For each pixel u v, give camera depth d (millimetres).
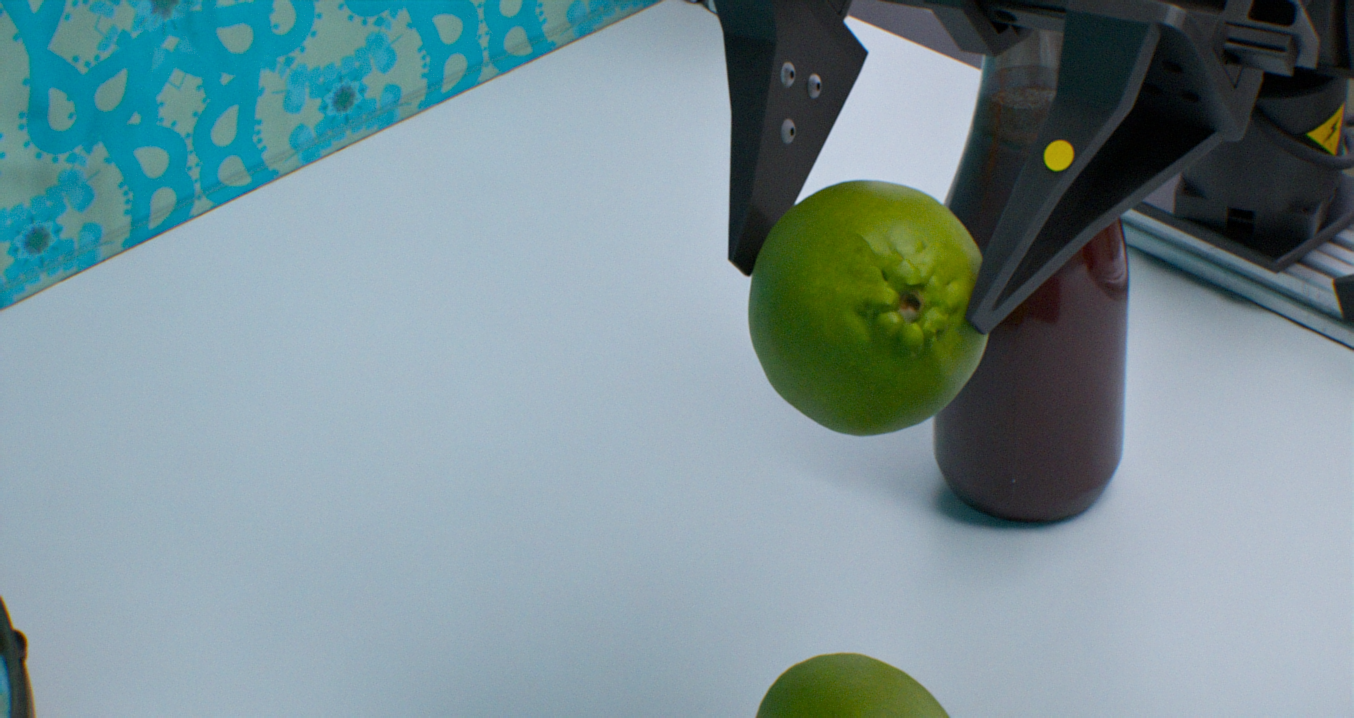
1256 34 589
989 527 843
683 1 1184
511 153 1074
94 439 919
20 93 966
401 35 1087
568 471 885
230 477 894
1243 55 591
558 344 951
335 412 924
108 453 911
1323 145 918
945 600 814
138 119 1010
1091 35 582
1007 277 595
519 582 836
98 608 837
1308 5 852
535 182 1052
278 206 1051
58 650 820
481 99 1116
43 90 973
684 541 848
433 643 812
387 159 1077
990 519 847
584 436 901
